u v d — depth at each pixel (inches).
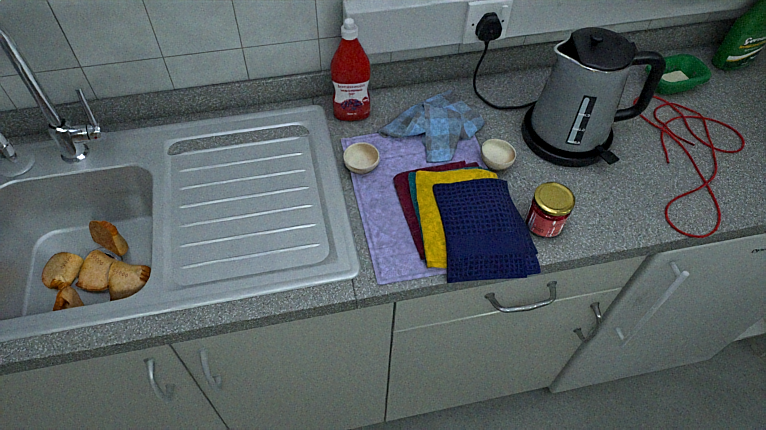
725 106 48.27
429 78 49.18
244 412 51.64
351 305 37.39
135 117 45.82
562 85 40.11
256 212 40.94
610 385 70.63
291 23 42.37
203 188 42.31
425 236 37.87
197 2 39.47
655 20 49.84
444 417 67.99
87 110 40.57
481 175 40.54
